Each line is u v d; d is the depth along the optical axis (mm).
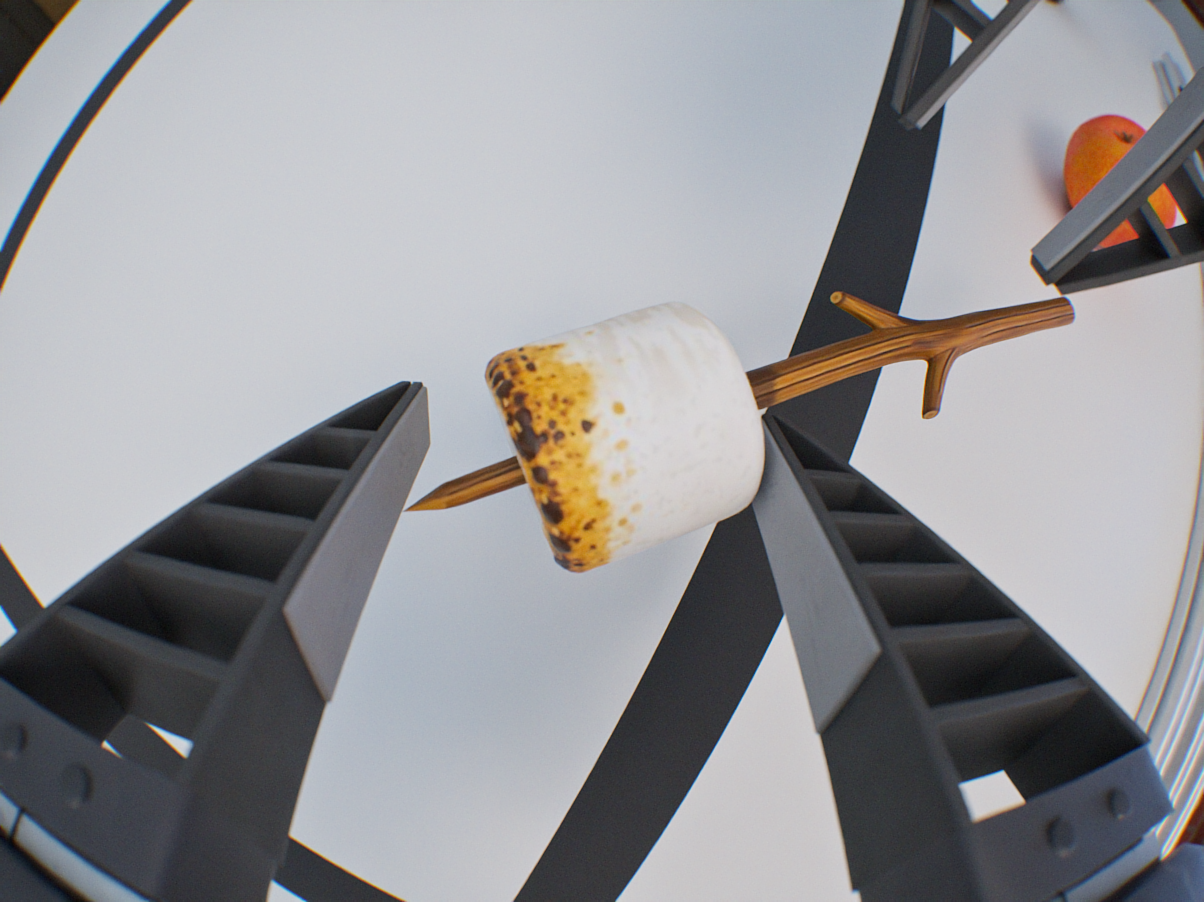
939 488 181
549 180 183
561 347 94
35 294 166
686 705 169
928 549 78
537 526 172
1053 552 182
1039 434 186
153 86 180
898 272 187
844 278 185
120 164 175
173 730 52
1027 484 183
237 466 168
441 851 159
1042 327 129
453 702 165
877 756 53
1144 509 188
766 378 111
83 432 164
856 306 116
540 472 85
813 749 170
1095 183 157
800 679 172
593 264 181
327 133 181
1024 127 203
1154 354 197
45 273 168
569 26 191
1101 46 229
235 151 178
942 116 198
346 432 87
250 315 173
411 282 177
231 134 179
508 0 191
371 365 174
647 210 183
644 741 167
